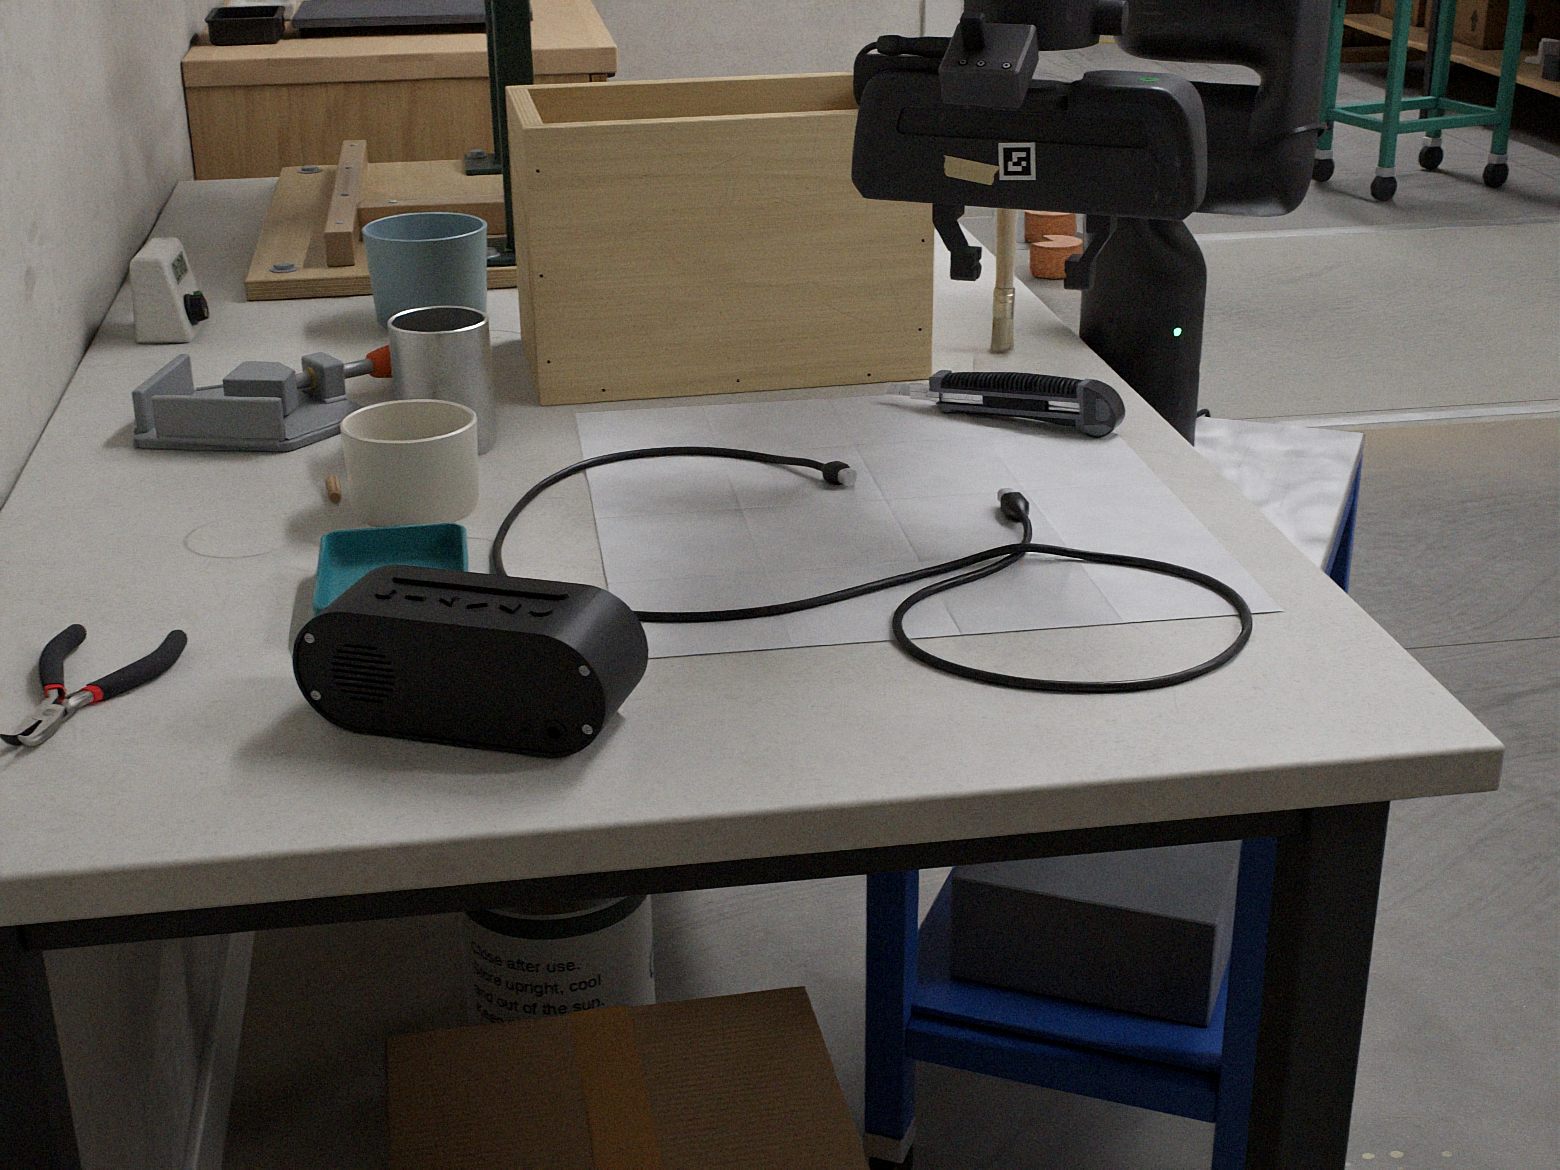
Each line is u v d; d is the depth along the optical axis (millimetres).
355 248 1707
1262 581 1109
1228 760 921
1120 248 1515
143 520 1211
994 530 1179
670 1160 1464
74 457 1315
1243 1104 1608
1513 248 4935
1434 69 5675
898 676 1004
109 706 983
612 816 880
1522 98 6805
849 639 1043
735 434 1341
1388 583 3063
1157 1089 1633
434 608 931
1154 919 1648
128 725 964
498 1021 1890
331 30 2389
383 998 2100
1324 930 1000
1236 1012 1578
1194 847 1740
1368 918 1002
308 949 2185
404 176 2021
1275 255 4897
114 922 903
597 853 879
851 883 2296
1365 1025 2039
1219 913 1645
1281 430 1735
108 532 1194
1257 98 1460
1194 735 943
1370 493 3413
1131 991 1682
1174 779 911
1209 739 940
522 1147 1479
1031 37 1043
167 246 1556
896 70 1149
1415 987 2098
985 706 973
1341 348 4184
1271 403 3859
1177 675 991
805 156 1368
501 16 1633
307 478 1275
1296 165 1460
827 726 956
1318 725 951
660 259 1377
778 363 1422
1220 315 4420
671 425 1359
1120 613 1069
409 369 1279
